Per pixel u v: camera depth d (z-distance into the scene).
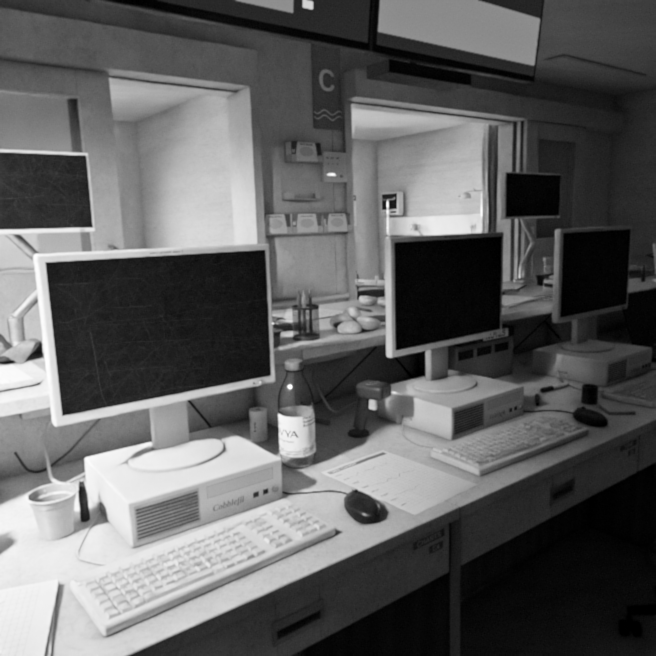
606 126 5.971
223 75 3.501
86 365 1.173
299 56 3.961
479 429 1.705
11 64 2.911
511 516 1.395
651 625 2.083
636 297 2.576
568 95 5.784
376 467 1.470
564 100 5.756
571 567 2.443
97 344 1.181
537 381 2.204
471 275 1.822
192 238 6.165
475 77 4.984
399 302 1.647
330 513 1.244
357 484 1.377
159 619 0.922
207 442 1.374
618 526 2.642
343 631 1.635
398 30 2.128
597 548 2.578
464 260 1.794
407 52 2.177
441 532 1.249
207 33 3.569
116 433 1.633
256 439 1.672
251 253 1.356
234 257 1.332
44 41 2.929
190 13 1.687
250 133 3.666
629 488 2.580
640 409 1.850
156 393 1.264
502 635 2.056
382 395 1.609
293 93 3.968
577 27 3.985
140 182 7.075
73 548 1.137
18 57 2.876
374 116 6.970
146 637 0.882
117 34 3.126
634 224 6.279
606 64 4.977
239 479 1.246
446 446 1.528
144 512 1.132
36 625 0.897
